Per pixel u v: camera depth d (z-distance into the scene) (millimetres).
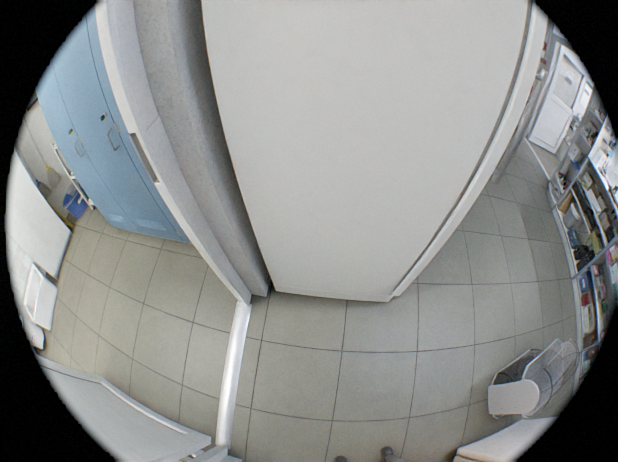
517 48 198
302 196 625
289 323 1196
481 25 199
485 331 1105
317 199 628
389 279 982
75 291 1123
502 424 666
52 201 1268
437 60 291
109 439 230
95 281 1211
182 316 1173
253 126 462
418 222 651
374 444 784
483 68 269
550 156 2346
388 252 802
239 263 951
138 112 330
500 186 1797
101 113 576
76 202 1440
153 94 354
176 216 615
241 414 885
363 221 680
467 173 478
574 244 1227
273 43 311
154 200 1036
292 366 1064
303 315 1222
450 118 379
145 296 1213
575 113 1616
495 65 253
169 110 393
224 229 748
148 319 1131
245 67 351
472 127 379
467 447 591
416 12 226
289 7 252
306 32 291
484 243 1458
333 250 830
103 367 853
